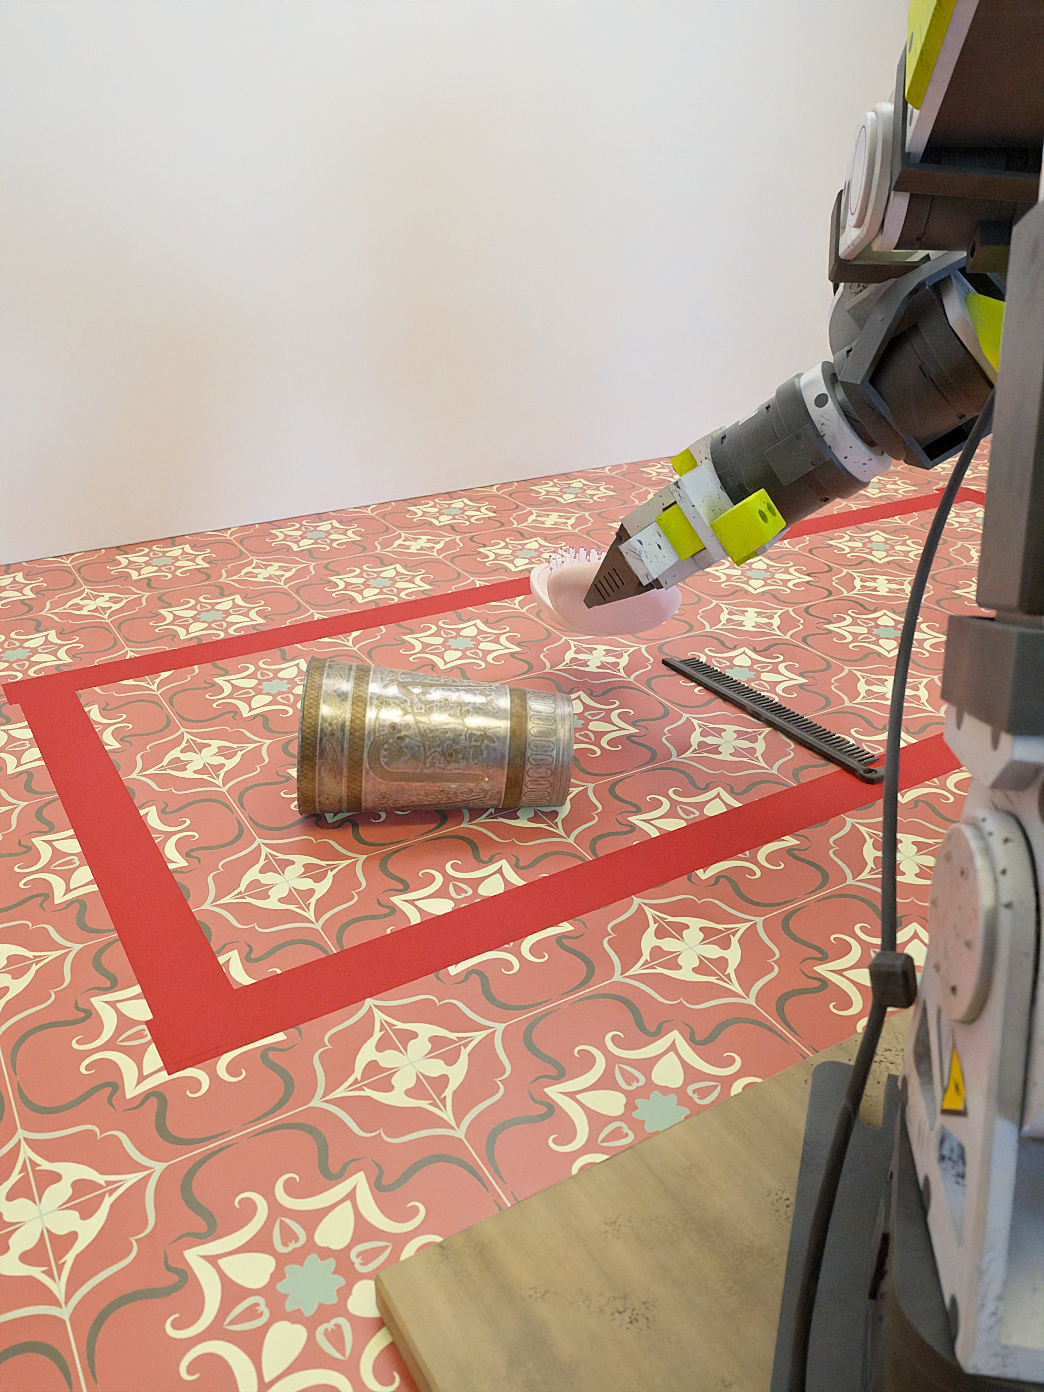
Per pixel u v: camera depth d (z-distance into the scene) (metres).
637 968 0.467
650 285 1.099
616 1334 0.309
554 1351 0.305
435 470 1.059
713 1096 0.405
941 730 0.651
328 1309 0.332
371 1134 0.390
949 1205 0.237
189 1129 0.392
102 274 0.850
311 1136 0.389
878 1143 0.355
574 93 0.983
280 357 0.943
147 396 0.902
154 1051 0.425
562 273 1.046
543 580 0.685
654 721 0.661
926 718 0.664
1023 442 0.227
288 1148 0.384
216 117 0.848
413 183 0.943
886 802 0.319
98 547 0.929
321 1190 0.369
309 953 0.475
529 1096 0.405
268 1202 0.365
